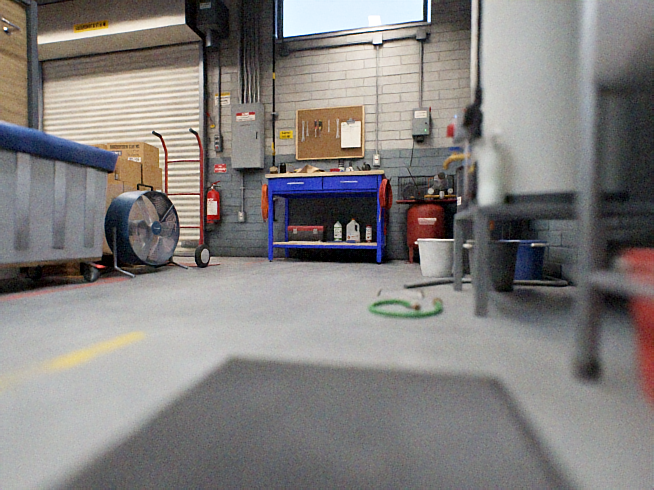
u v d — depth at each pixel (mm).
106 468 429
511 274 1809
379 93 3908
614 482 417
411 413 564
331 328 1089
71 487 396
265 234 4243
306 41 4074
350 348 900
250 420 539
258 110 4098
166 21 3968
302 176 3501
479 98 1173
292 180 3545
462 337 1001
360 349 893
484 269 1246
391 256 3922
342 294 1701
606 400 624
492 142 1283
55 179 1795
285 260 3831
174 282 2085
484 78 1409
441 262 2382
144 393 642
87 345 914
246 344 928
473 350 890
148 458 449
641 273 605
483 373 743
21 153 1632
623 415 572
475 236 1263
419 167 3834
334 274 2536
